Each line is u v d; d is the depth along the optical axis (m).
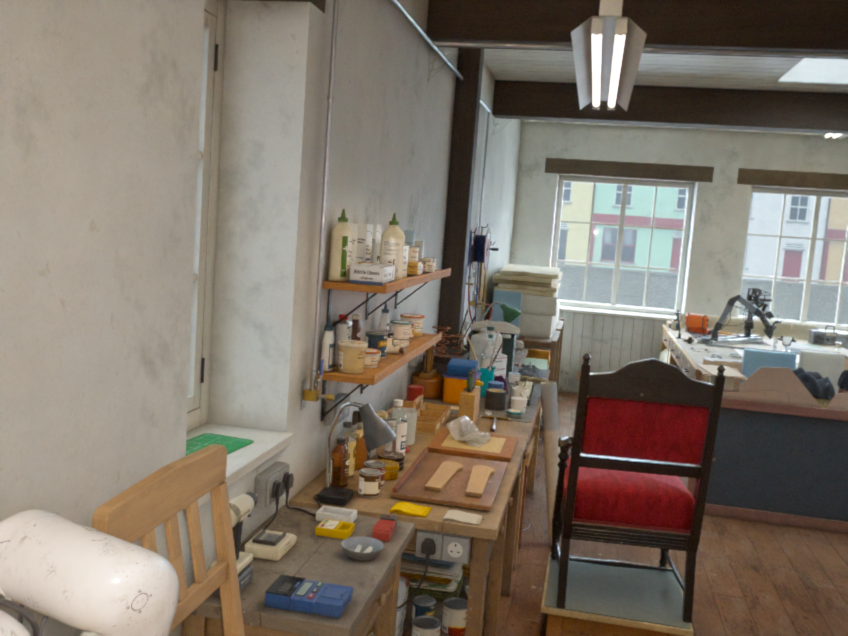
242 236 2.707
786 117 6.502
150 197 1.775
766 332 7.634
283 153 2.652
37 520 0.801
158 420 1.898
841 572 4.828
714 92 6.591
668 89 6.658
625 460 3.469
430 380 4.582
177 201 1.890
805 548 5.173
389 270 3.025
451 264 5.287
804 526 5.549
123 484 1.776
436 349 5.102
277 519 2.633
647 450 3.449
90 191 1.563
